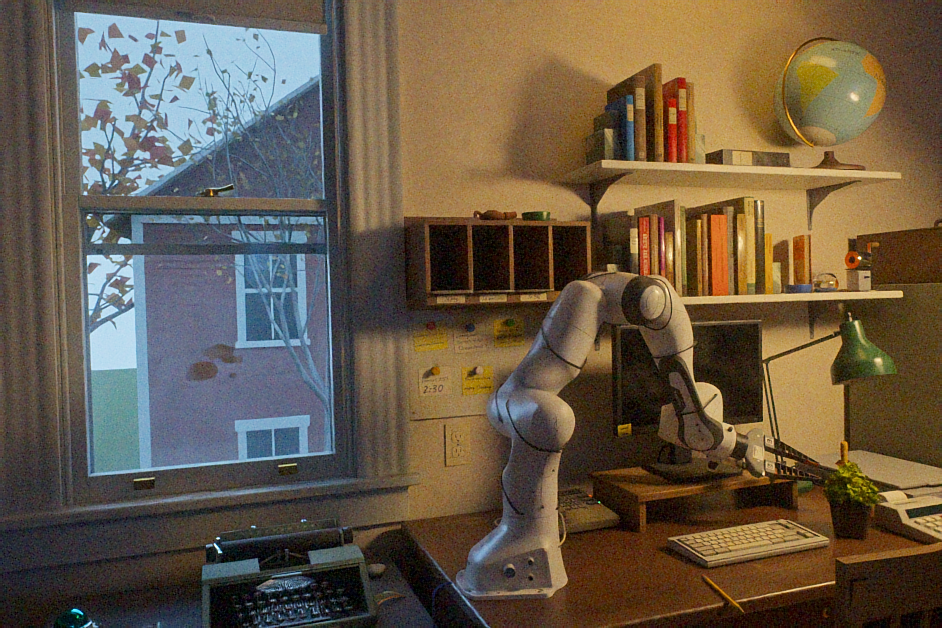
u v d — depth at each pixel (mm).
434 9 1899
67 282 1655
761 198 2248
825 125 2042
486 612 1308
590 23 2048
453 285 1842
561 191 2025
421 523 1834
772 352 2268
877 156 2400
